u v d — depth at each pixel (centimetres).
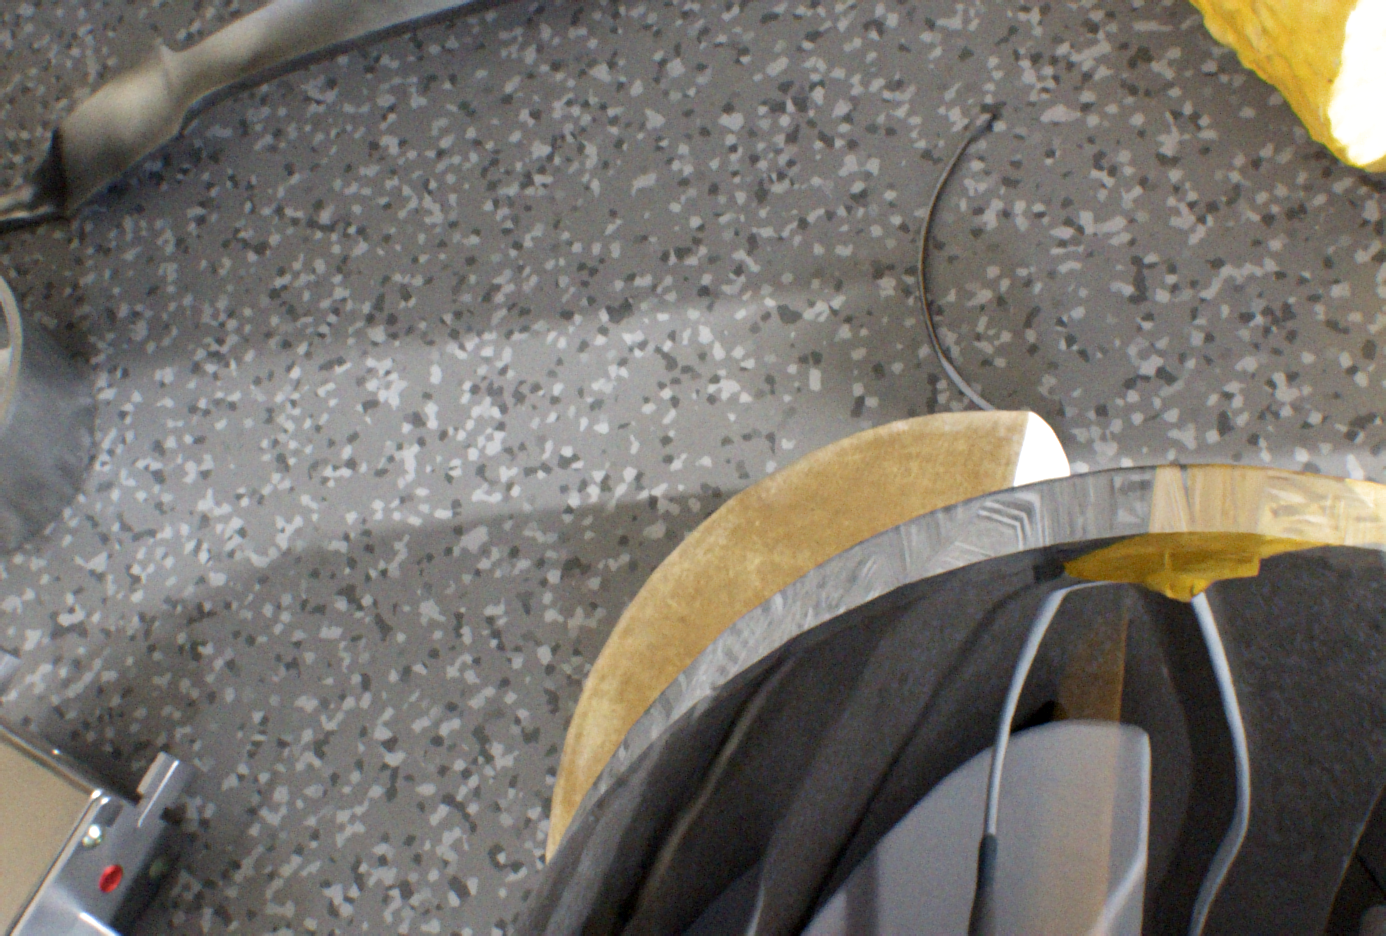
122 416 49.3
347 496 46.6
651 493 44.4
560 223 47.4
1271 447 40.7
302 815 44.3
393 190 49.2
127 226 51.2
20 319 46.4
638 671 40.0
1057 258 43.4
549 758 43.0
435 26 50.5
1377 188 41.8
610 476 44.8
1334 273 41.5
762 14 47.7
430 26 48.7
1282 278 41.8
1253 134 43.0
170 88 49.8
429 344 47.4
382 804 43.8
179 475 48.2
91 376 50.0
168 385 49.2
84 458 48.7
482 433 46.1
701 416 44.7
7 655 46.2
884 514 39.5
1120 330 42.4
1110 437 41.7
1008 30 45.6
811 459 40.5
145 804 43.4
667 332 45.6
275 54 48.9
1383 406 40.3
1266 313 41.6
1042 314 43.1
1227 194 42.8
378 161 49.6
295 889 43.7
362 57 50.8
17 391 45.9
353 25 48.6
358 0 48.9
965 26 46.0
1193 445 41.1
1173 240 42.8
